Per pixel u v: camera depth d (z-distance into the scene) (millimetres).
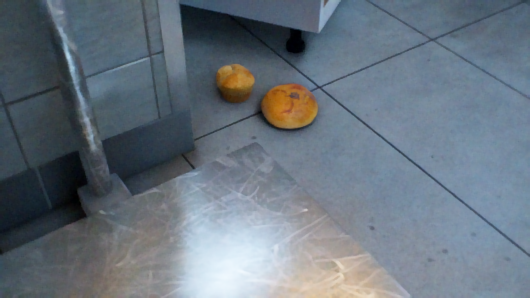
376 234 833
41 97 747
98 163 764
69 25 634
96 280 675
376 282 677
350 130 1002
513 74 1131
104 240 719
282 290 668
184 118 908
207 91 1082
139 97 838
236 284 673
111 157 867
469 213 864
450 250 812
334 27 1256
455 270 787
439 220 853
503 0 1353
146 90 838
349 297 661
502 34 1241
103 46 756
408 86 1099
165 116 886
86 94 696
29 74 719
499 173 927
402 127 1009
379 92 1084
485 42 1217
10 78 707
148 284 672
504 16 1298
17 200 813
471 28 1258
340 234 729
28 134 767
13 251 705
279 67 1142
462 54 1182
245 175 805
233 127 1006
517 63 1159
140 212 753
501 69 1143
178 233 728
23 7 667
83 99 695
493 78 1120
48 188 832
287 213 754
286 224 741
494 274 783
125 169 897
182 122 910
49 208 854
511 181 914
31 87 730
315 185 904
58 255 701
